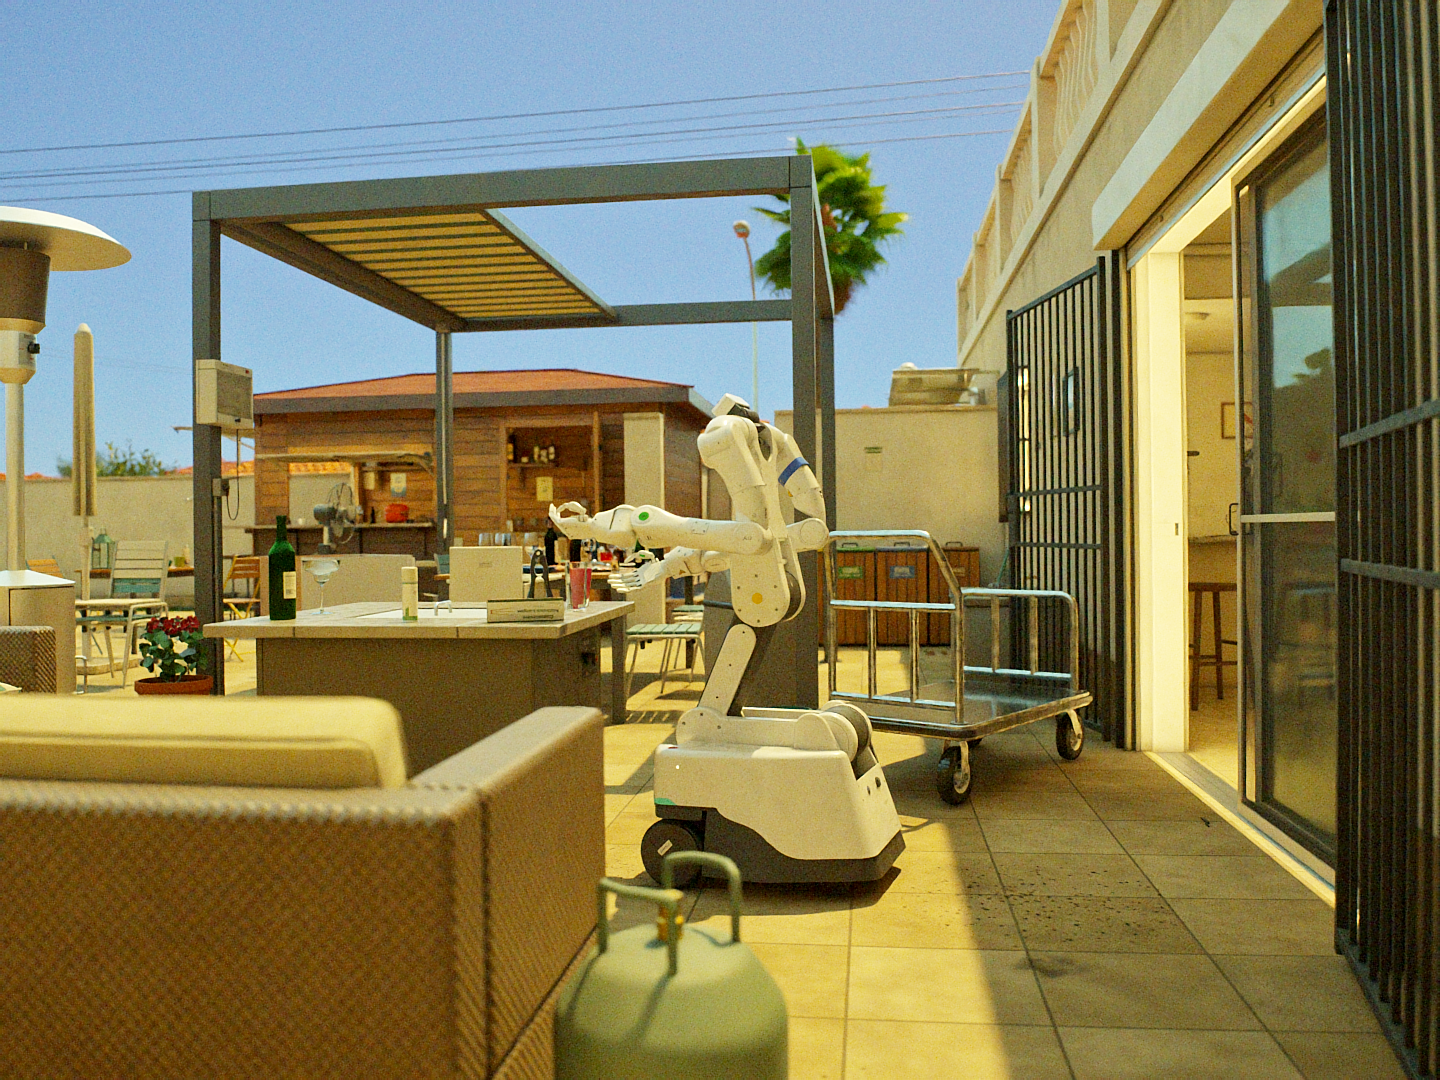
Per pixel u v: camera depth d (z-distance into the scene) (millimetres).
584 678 3636
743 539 2919
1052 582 5524
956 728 3841
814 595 5119
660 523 3007
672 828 3033
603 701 6482
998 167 9559
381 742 1388
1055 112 7342
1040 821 3707
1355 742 2303
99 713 1443
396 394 11349
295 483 15119
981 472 9674
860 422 9801
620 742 5210
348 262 6666
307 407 11470
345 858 1243
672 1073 1292
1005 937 2654
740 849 2941
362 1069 1242
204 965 1265
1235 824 3617
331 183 5400
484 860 1354
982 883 3066
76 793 1317
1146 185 3957
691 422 13159
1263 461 3604
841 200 23367
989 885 3048
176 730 1396
